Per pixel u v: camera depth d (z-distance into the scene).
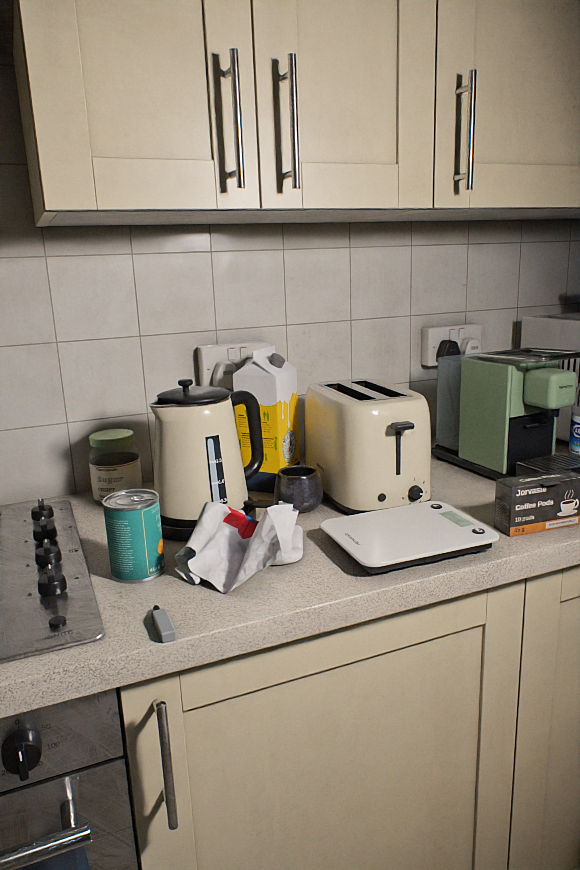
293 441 1.244
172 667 0.756
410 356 1.482
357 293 1.394
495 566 0.918
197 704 0.806
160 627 0.753
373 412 1.042
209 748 0.836
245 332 1.317
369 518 1.010
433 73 1.014
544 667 1.040
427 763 0.996
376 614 0.855
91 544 1.022
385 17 0.972
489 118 1.077
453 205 1.080
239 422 1.210
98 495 1.177
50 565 0.865
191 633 0.764
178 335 1.266
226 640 0.776
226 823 0.873
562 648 1.057
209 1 0.868
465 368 1.259
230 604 0.826
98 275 1.185
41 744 0.728
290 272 1.326
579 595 1.033
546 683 1.050
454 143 1.055
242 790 0.871
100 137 0.860
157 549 0.900
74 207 0.861
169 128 0.891
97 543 1.025
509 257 1.525
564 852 1.185
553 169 1.141
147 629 0.776
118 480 1.165
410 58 0.994
